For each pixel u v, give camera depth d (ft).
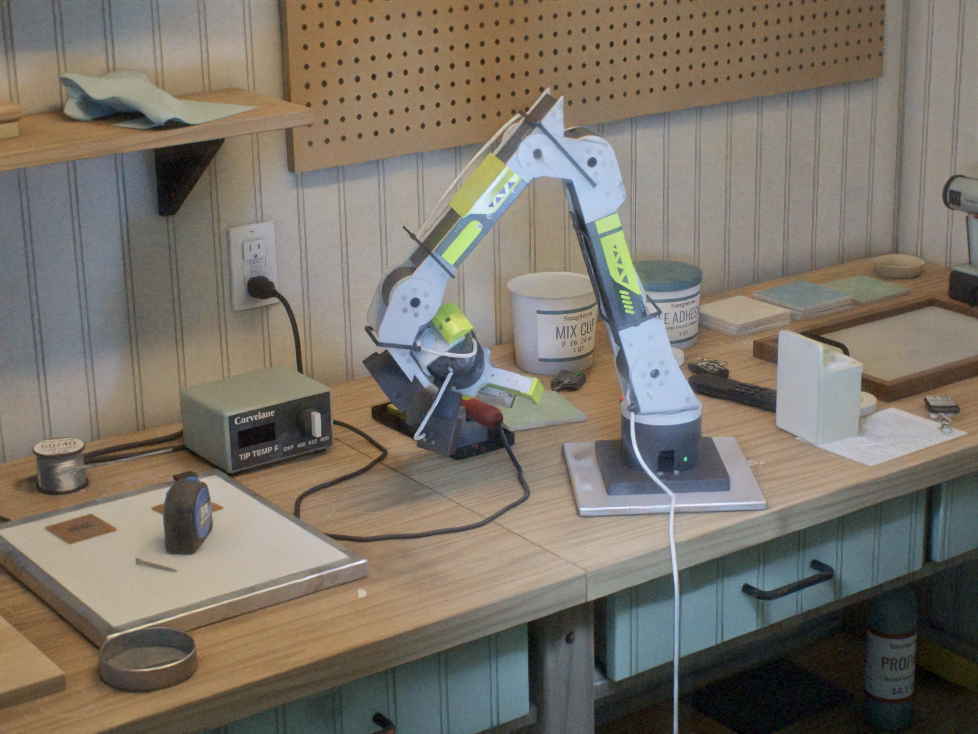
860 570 7.697
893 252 10.770
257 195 8.297
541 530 7.031
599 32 9.082
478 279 9.108
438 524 7.105
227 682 5.952
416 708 6.507
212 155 7.625
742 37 9.618
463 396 7.302
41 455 7.422
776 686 10.382
